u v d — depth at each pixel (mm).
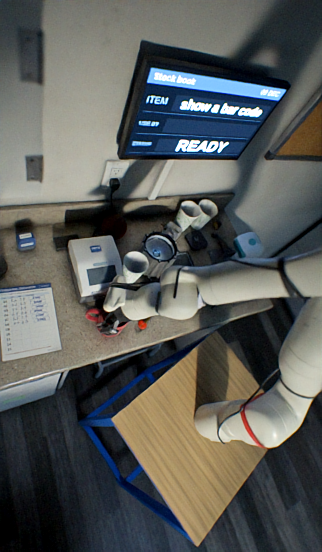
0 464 1363
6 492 1326
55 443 1471
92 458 1495
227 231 1255
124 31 553
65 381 1615
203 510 754
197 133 763
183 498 751
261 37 657
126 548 1379
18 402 1291
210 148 833
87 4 497
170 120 694
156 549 1415
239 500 1636
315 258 373
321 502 1783
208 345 974
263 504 1668
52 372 790
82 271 816
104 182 907
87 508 1397
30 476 1380
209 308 1049
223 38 630
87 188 920
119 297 668
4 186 478
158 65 562
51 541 1303
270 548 1580
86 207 973
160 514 912
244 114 756
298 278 395
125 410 800
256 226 1691
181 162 960
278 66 743
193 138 775
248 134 833
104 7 509
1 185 474
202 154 846
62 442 1483
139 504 1473
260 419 586
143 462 758
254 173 1169
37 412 1505
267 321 2272
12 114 375
